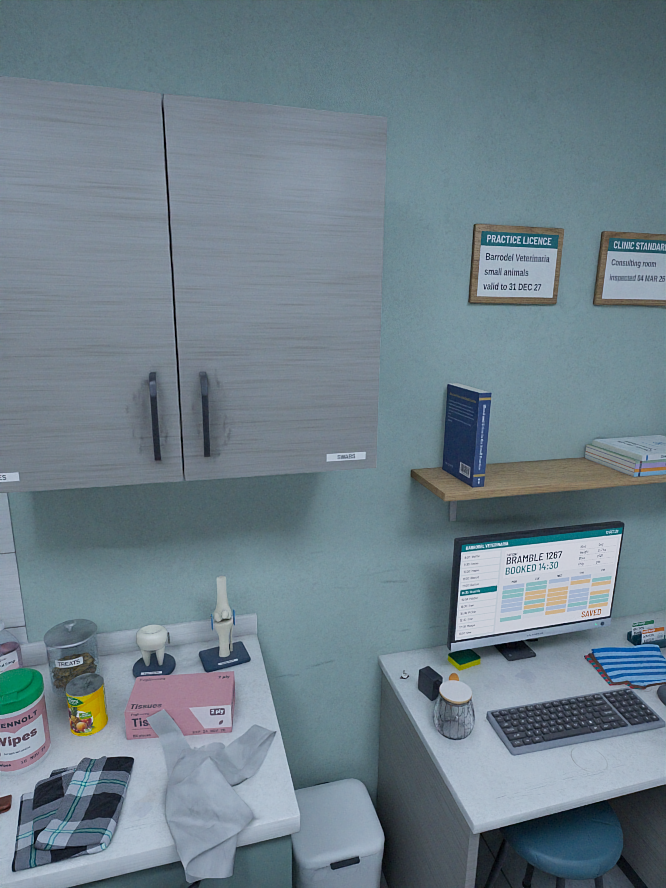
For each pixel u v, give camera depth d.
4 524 1.329
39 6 1.118
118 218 0.955
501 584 1.557
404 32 1.311
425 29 1.321
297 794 1.663
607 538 1.620
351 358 1.125
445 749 1.353
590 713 1.448
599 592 1.662
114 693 1.325
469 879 1.236
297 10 1.241
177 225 0.982
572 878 1.334
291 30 1.247
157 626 1.404
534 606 1.608
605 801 1.502
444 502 1.649
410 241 1.434
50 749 1.153
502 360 1.587
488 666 1.667
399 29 1.306
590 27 1.425
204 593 1.515
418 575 1.686
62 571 1.399
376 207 1.066
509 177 1.463
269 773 1.106
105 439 1.036
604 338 1.660
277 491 1.501
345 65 1.294
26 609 1.398
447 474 1.543
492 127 1.420
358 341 1.120
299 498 1.523
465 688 1.395
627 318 1.665
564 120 1.466
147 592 1.472
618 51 1.460
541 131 1.457
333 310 1.092
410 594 1.695
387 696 1.678
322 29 1.263
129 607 1.469
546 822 1.435
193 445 1.082
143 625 1.491
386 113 1.343
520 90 1.416
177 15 1.184
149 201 0.961
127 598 1.461
